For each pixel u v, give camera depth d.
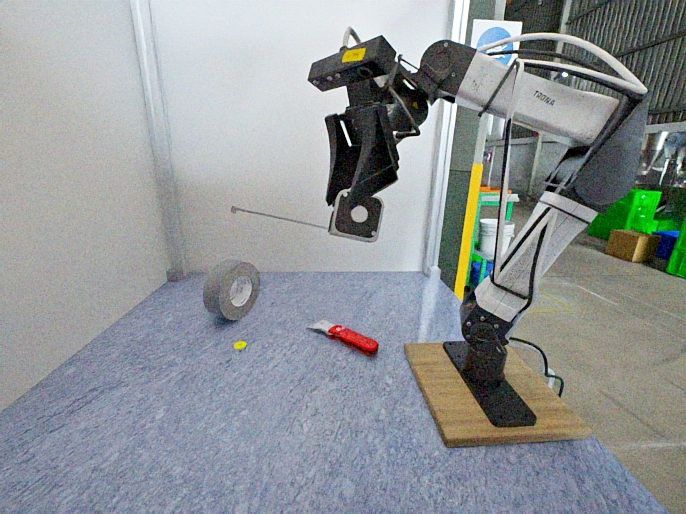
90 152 0.624
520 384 0.508
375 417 0.458
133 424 0.434
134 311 0.751
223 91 0.859
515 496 0.351
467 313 0.472
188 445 0.405
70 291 0.575
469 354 0.502
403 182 0.978
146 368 0.550
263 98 0.873
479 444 0.413
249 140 0.904
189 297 0.834
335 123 0.389
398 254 1.052
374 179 0.386
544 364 0.505
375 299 0.850
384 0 0.822
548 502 0.345
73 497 0.338
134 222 0.773
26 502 0.331
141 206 0.803
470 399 0.473
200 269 1.014
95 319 0.639
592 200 0.362
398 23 0.842
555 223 0.397
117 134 0.707
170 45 0.816
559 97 0.361
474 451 0.406
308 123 0.902
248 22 0.814
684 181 4.237
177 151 0.898
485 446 0.414
